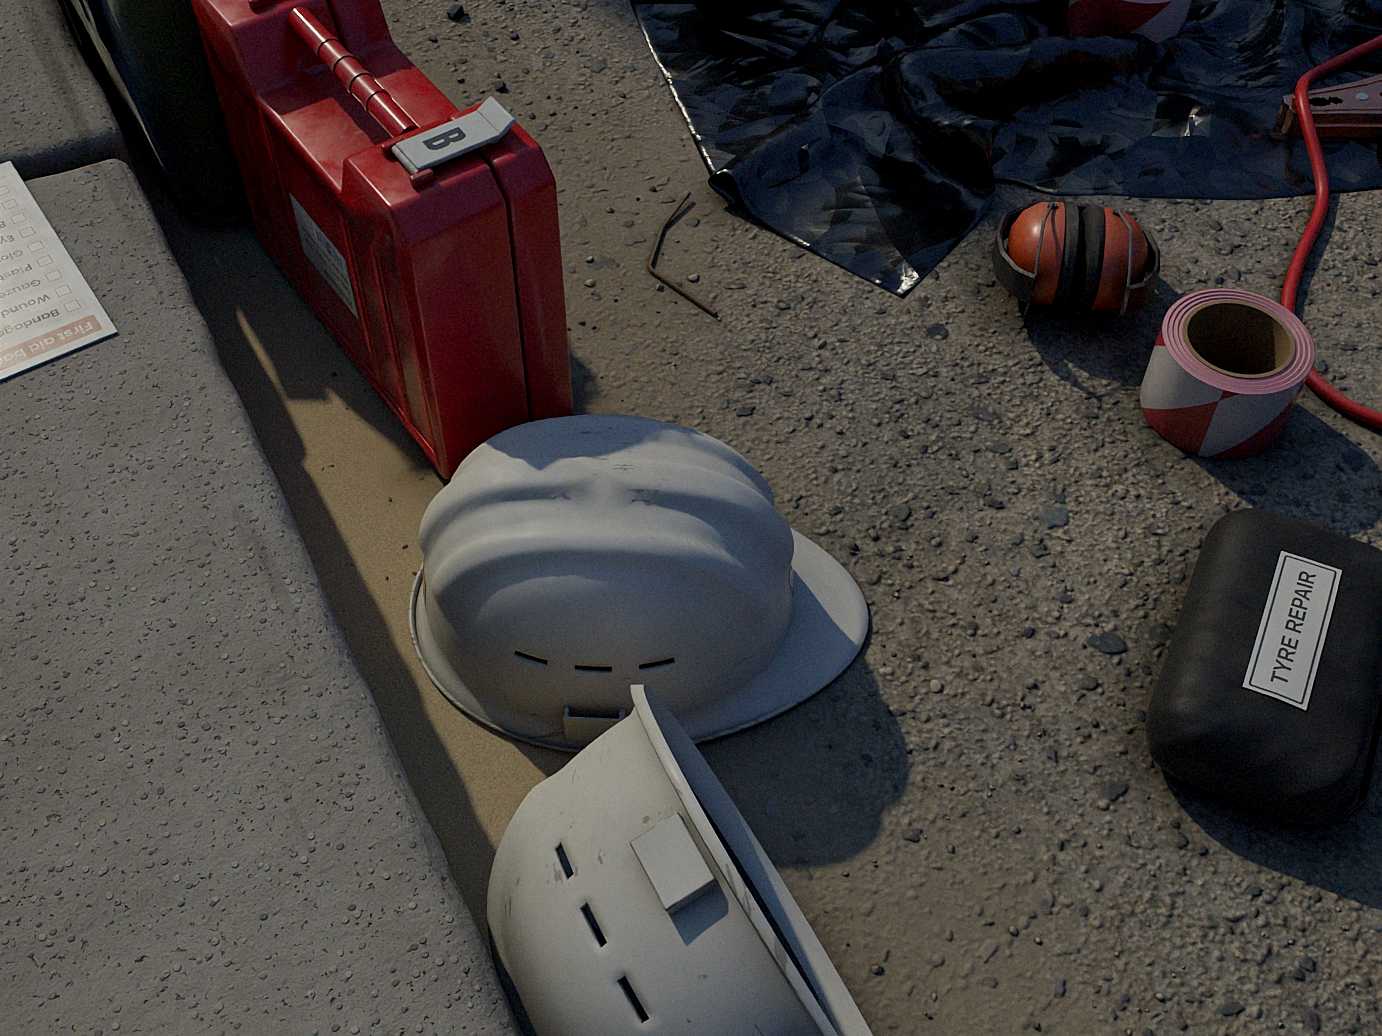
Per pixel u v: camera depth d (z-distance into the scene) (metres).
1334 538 1.071
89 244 1.080
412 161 0.991
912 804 1.014
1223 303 1.200
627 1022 0.742
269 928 0.768
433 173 0.989
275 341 1.270
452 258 1.011
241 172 1.262
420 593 1.109
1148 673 1.078
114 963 0.757
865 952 0.951
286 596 0.896
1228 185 1.403
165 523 0.927
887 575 1.129
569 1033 0.760
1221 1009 0.930
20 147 1.149
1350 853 0.994
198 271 1.320
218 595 0.894
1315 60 1.516
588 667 1.078
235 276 1.318
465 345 1.072
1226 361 1.245
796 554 1.130
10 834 0.799
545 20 1.556
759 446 1.206
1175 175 1.411
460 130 1.010
